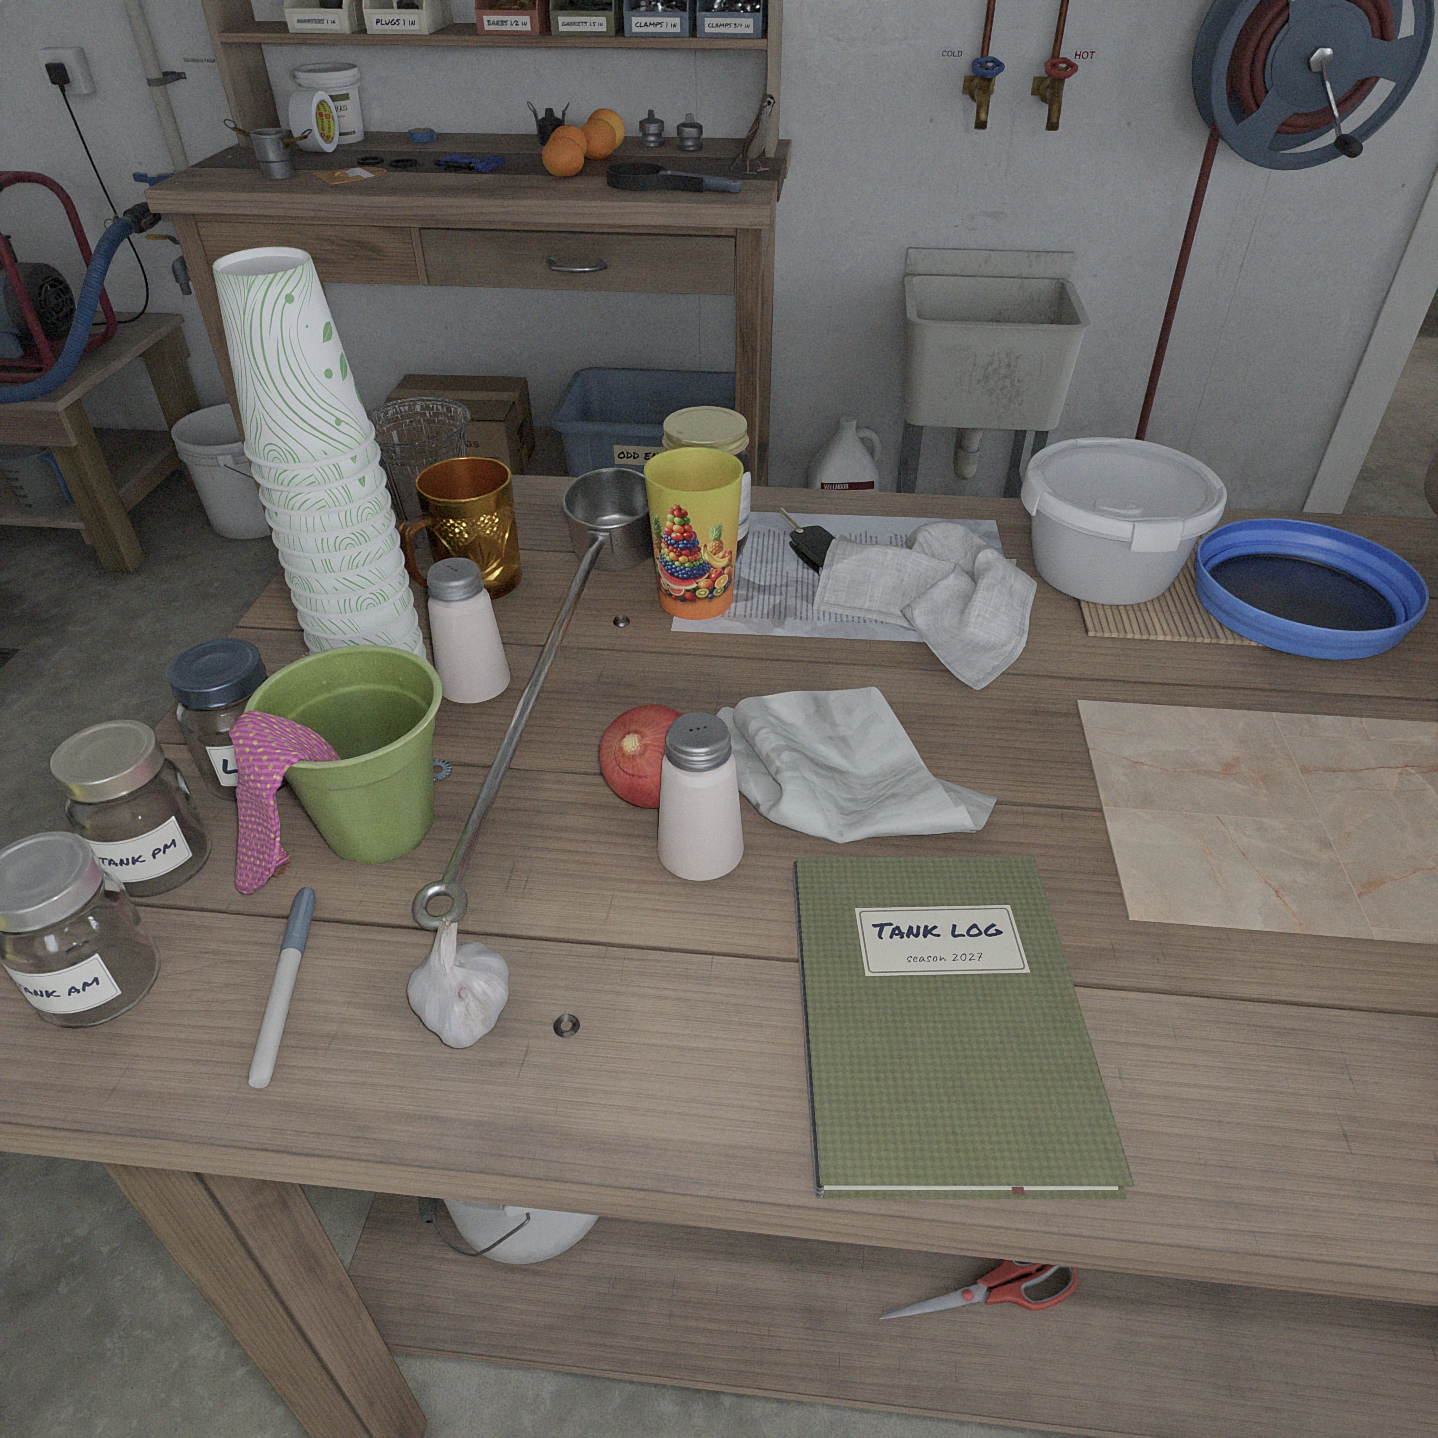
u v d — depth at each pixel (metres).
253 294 0.585
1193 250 2.343
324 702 0.698
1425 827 0.714
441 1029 0.569
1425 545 0.999
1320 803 0.732
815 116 2.255
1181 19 2.079
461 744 0.788
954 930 0.632
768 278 2.402
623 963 0.635
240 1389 1.226
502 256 2.015
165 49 2.308
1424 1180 0.531
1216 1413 1.011
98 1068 0.582
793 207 2.375
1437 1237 0.509
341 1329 0.936
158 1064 0.584
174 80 2.321
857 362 2.585
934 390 2.286
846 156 2.298
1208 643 0.881
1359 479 2.922
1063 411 2.608
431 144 2.257
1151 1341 1.059
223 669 0.697
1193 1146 0.545
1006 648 0.873
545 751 0.781
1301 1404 1.016
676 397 2.535
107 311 2.468
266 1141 0.549
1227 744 0.779
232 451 2.545
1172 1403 1.018
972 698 0.827
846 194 2.346
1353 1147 0.544
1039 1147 0.528
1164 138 2.212
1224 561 0.963
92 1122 0.558
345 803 0.643
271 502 0.666
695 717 0.640
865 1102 0.547
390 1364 1.065
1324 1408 1.014
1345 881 0.678
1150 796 0.738
